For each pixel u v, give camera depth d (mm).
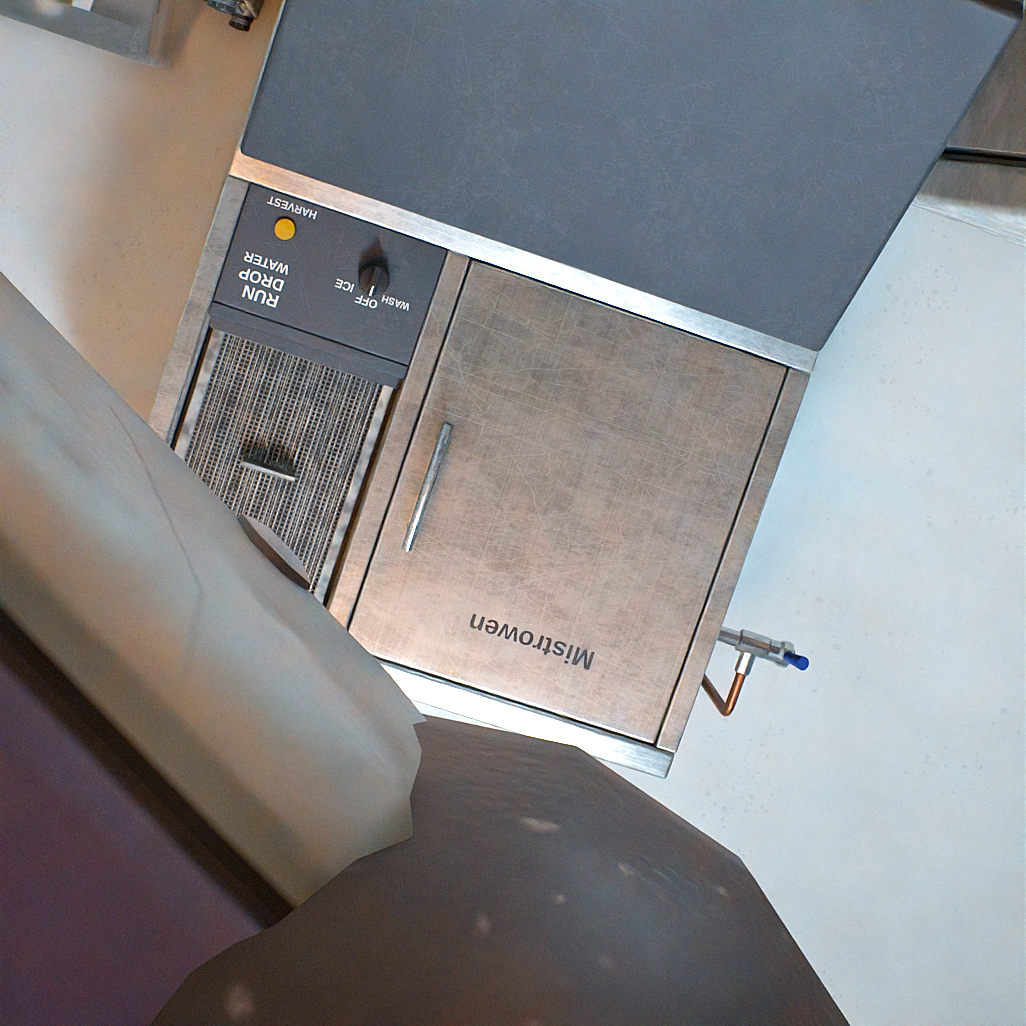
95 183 2973
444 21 2309
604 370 2579
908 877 3235
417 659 2614
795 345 2594
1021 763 3222
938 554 3160
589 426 2588
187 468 52
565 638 2626
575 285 2560
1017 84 2575
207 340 2583
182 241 2996
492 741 51
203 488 52
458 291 2550
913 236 3083
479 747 50
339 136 2438
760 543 3134
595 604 2623
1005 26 2217
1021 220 2438
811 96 2313
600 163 2416
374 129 2425
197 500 50
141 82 2957
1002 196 2506
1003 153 2577
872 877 3230
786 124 2344
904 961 3256
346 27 2331
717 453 2607
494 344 2563
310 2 2315
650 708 2649
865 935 3244
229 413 2585
